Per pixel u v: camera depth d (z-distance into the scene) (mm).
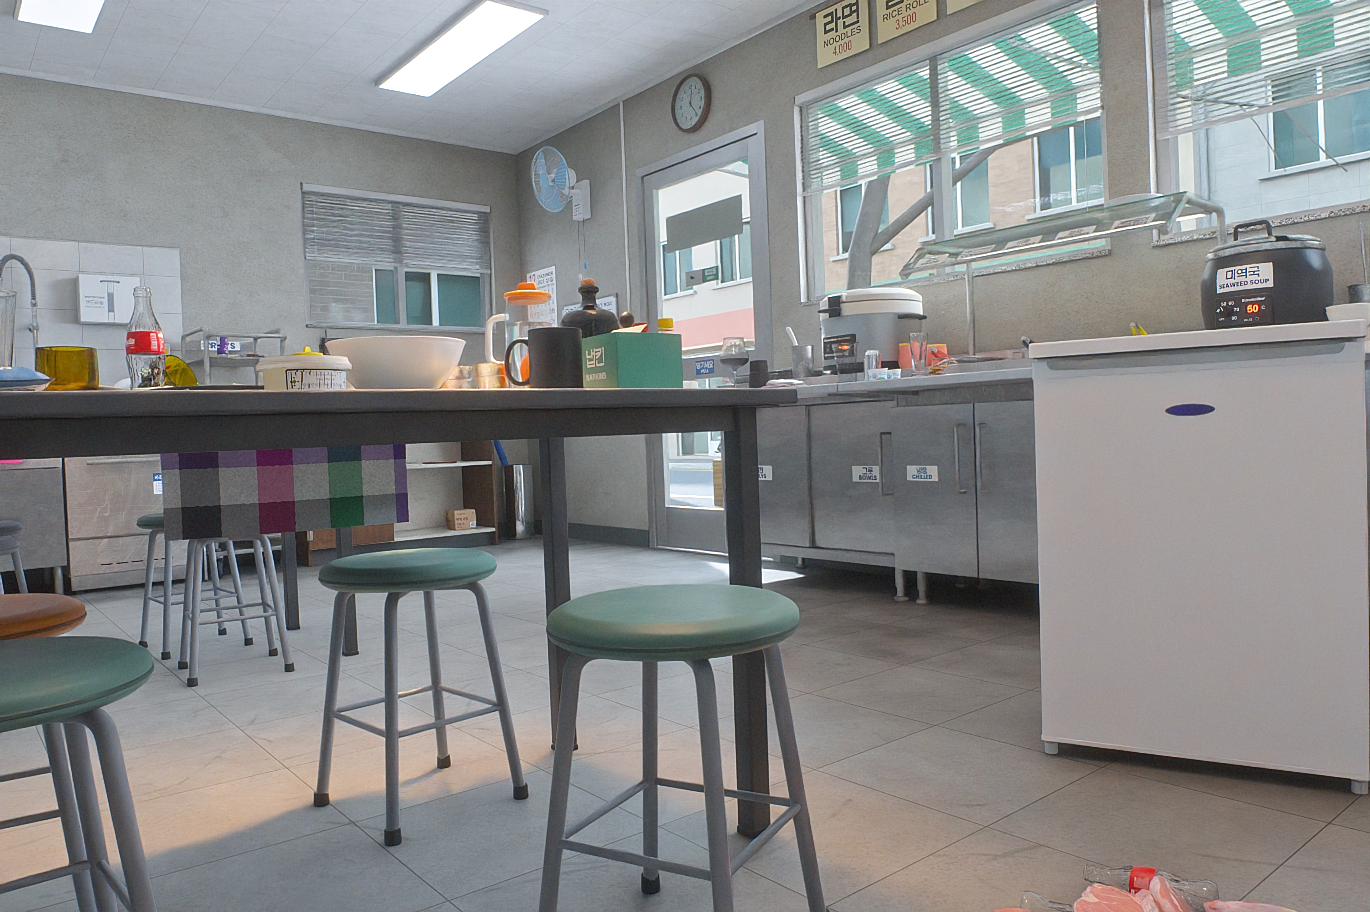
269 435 1142
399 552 1927
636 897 1432
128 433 1047
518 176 6848
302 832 1713
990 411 3301
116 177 5276
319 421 1179
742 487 1607
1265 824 1581
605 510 6180
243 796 1899
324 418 1183
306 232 5952
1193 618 1809
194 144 5530
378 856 1604
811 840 1305
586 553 5641
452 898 1447
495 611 3861
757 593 1291
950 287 4082
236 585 3355
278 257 5830
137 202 5343
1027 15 3743
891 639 3090
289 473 1837
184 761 2123
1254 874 1411
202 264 5559
